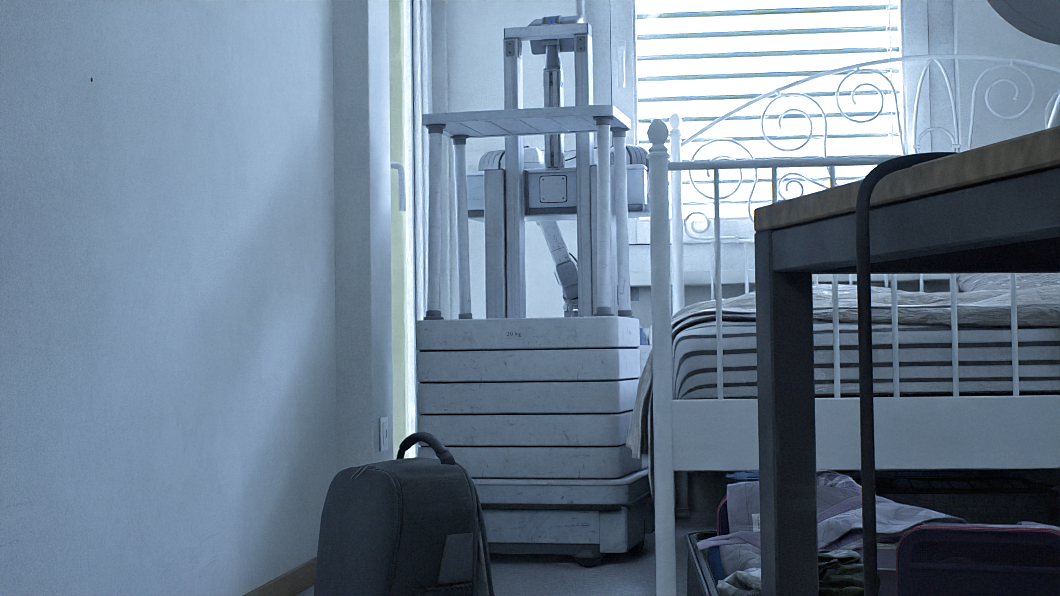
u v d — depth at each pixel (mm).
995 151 713
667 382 2994
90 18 2411
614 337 3867
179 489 2778
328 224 3922
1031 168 684
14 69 2140
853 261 888
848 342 3002
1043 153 673
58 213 2278
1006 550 1921
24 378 2153
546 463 3887
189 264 2855
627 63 5201
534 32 4357
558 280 4624
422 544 2466
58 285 2273
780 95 5048
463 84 5227
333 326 3955
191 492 2842
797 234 957
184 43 2850
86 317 2374
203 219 2940
